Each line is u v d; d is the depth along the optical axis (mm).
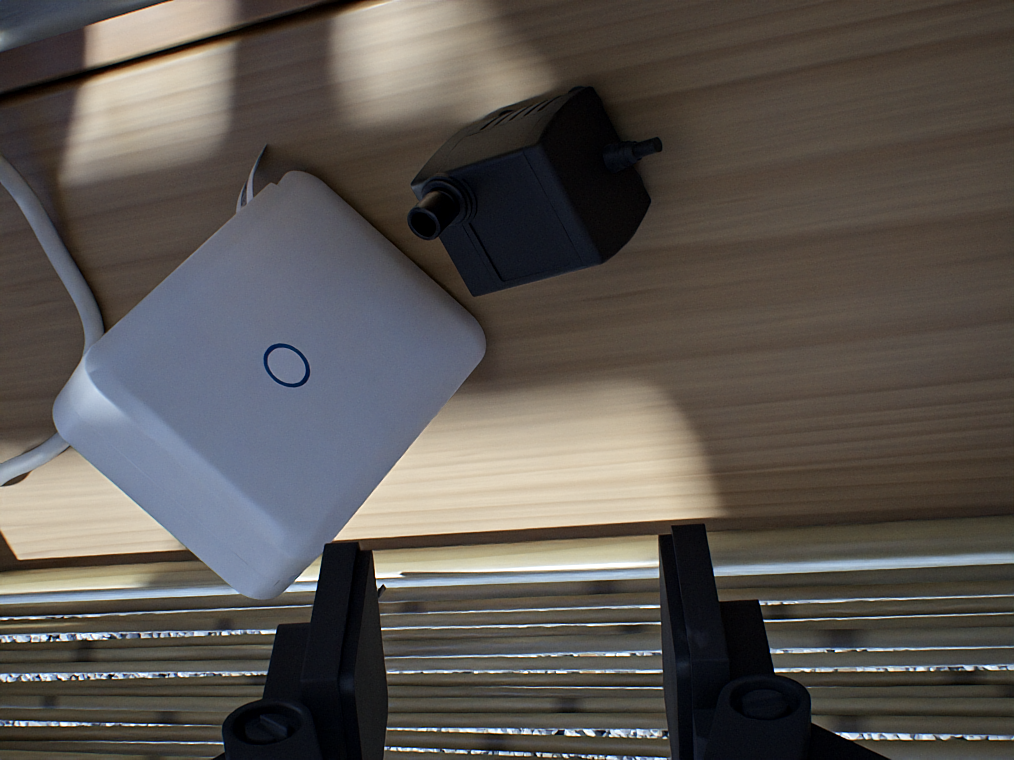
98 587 684
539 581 574
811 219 474
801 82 454
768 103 461
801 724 247
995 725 436
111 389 466
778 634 497
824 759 249
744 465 530
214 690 594
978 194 449
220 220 570
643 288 511
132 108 560
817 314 490
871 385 495
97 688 626
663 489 549
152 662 625
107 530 686
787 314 494
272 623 615
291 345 500
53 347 641
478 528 595
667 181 488
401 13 496
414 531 610
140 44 544
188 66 541
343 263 524
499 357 549
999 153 441
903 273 471
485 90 498
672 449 539
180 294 490
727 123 470
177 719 588
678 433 535
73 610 682
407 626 582
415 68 504
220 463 470
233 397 482
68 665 649
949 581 490
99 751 594
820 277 483
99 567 687
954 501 504
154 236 587
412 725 535
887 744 444
